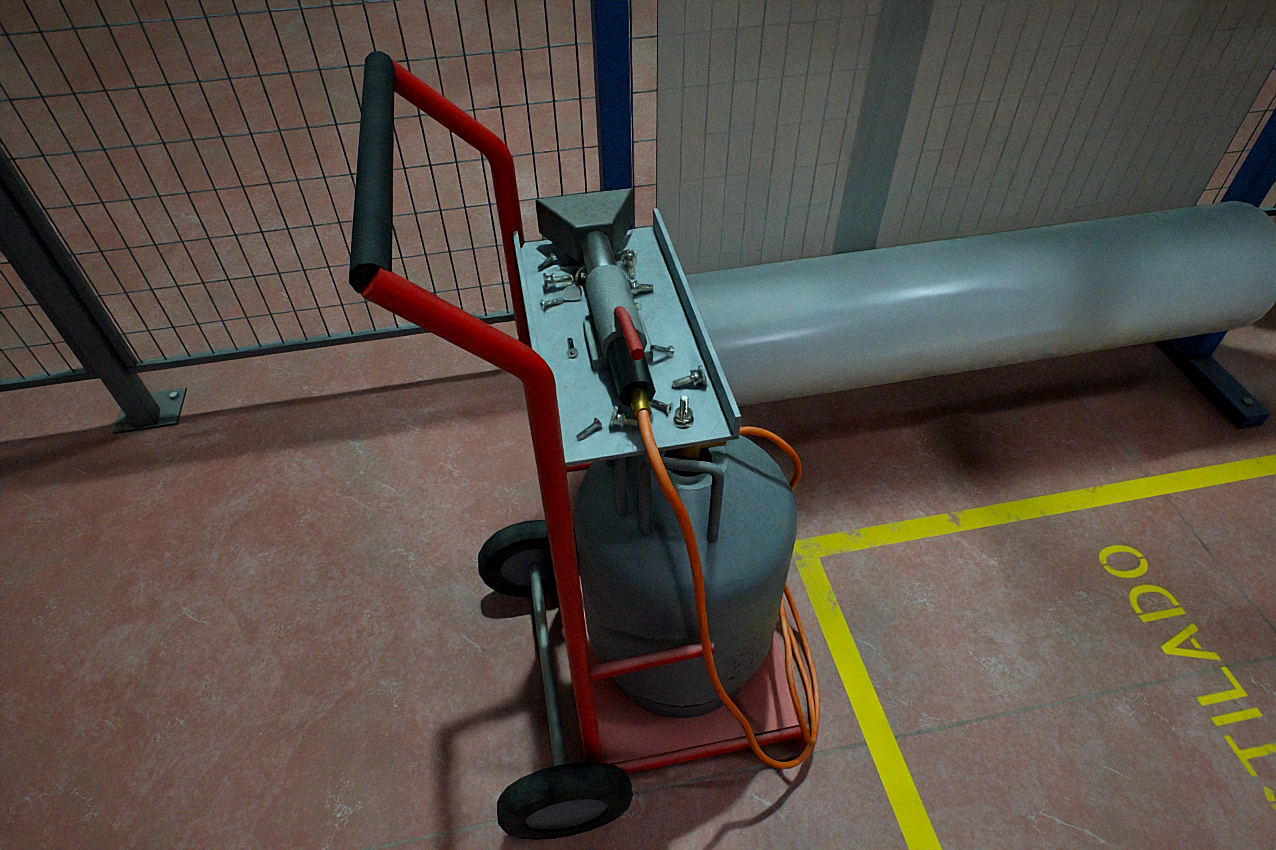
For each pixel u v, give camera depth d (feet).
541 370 1.972
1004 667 4.630
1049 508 5.392
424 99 2.538
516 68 10.277
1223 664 4.619
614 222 2.798
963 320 4.883
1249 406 5.822
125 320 6.937
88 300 5.261
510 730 4.432
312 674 4.678
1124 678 4.572
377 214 1.832
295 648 4.793
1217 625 4.787
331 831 4.093
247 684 4.643
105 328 5.435
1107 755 4.282
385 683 4.632
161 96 9.910
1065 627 4.796
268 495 5.592
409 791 4.220
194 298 7.130
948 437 5.845
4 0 12.272
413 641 4.810
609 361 2.418
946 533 5.270
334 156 8.816
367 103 2.206
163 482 5.689
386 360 6.525
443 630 4.857
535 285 2.851
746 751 4.330
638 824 4.090
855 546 5.213
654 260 2.940
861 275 4.864
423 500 5.537
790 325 4.735
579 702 3.364
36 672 4.718
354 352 6.599
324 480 5.675
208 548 5.297
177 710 4.545
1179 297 5.084
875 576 5.059
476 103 9.626
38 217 4.805
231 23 11.479
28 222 4.822
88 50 10.915
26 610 5.003
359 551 5.259
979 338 4.960
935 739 4.356
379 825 4.109
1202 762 4.248
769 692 4.254
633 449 2.315
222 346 6.680
